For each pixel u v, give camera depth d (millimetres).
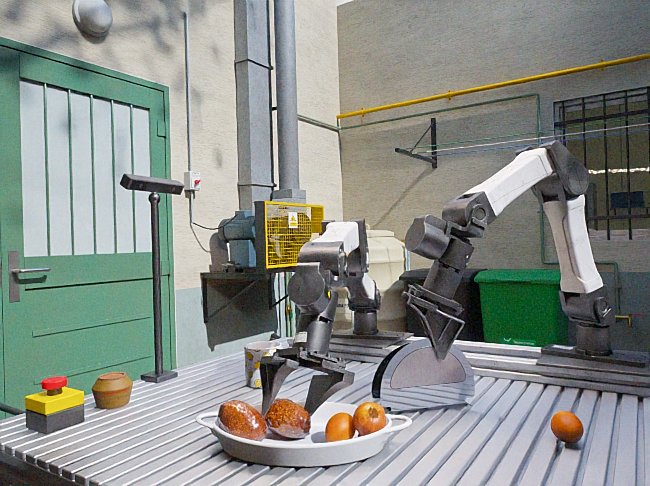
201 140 2977
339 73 4292
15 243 2102
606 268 3175
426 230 840
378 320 3384
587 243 1005
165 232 2745
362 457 683
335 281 803
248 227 2816
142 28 2652
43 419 821
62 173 2294
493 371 1073
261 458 676
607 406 875
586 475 627
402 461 682
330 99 4180
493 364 1073
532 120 3415
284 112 3245
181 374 1177
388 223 4044
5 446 778
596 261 3186
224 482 636
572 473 633
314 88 3987
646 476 620
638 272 3078
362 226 1026
